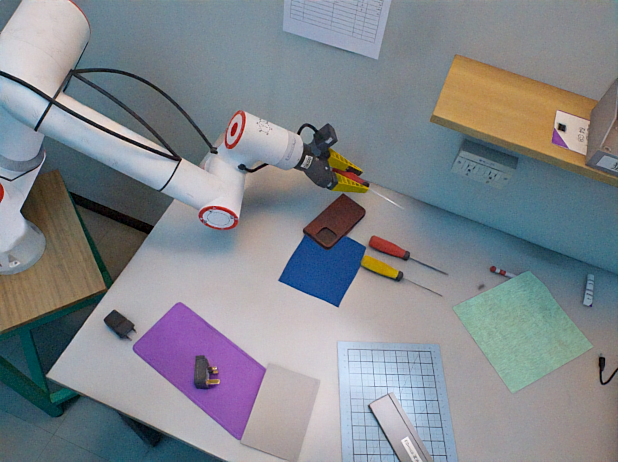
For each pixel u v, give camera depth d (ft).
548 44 2.806
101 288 3.915
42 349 5.766
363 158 4.067
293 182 4.136
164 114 4.620
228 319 3.418
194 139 4.740
